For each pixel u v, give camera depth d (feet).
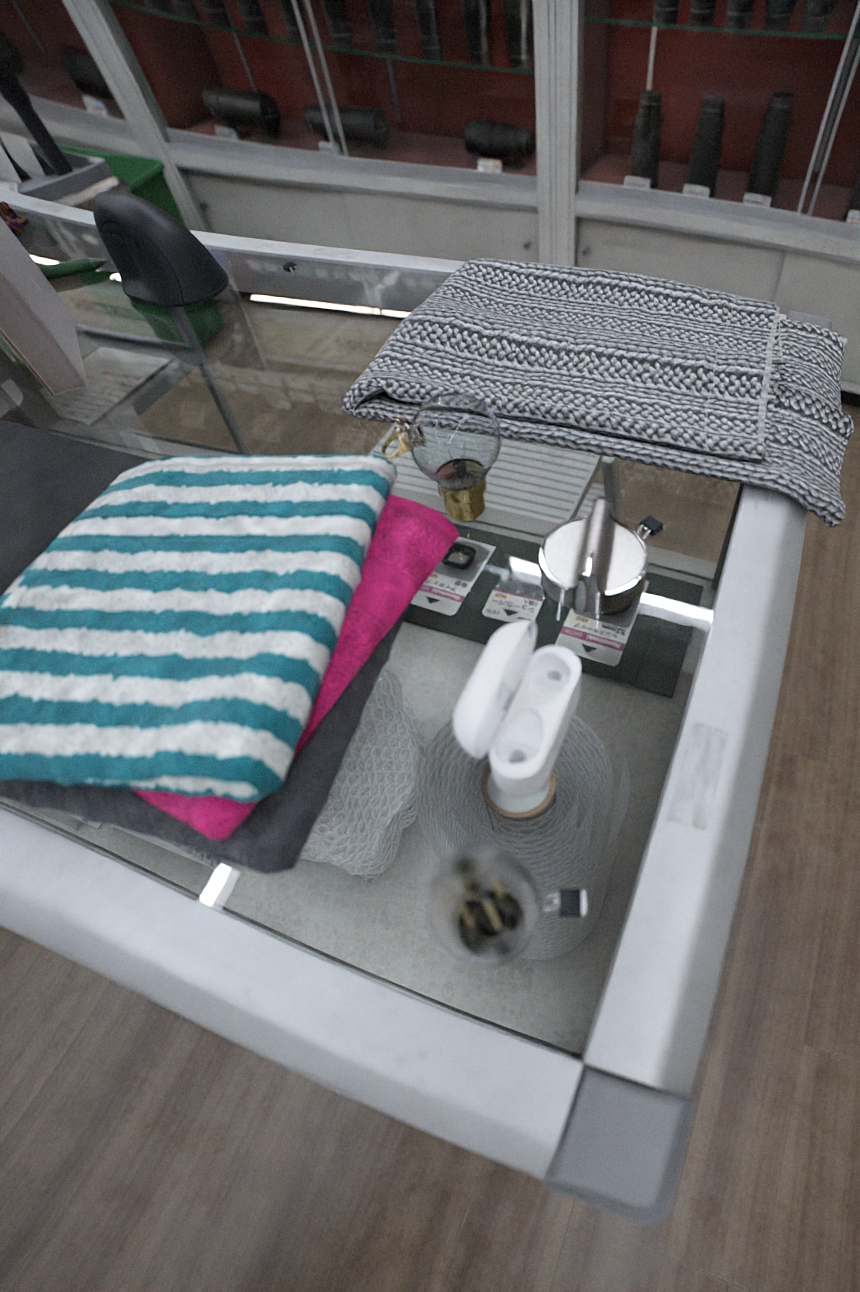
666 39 5.314
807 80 5.241
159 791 0.719
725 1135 3.041
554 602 2.321
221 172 6.286
